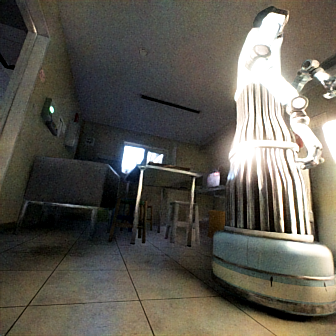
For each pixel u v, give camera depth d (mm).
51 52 2008
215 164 4735
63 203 1670
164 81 2926
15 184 1738
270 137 842
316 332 534
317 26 1918
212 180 4029
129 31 2159
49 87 2125
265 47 819
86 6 1931
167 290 729
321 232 929
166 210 4102
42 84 1928
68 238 1638
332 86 988
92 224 1651
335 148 934
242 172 839
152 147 5005
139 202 1740
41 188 1685
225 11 1858
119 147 4338
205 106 3489
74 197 1685
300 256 623
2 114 1603
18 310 507
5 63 2803
